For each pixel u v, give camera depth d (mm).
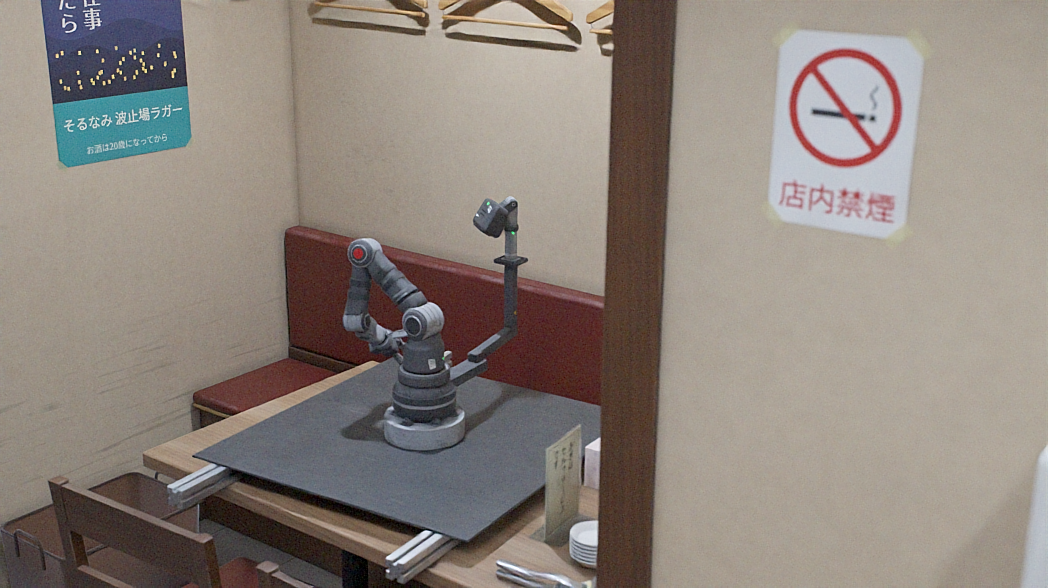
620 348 1874
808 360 1709
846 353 1674
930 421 1628
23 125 3297
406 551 2313
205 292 3864
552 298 3459
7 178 3290
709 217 1747
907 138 1557
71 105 3390
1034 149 1475
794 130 1641
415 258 3745
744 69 1664
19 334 3402
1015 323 1535
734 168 1706
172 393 3840
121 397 3698
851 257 1638
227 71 3771
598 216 3404
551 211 3494
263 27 3846
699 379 1819
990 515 1612
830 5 1576
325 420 2838
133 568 3441
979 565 1637
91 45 3403
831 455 1723
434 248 3786
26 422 3471
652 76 1734
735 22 1656
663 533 1924
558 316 3462
